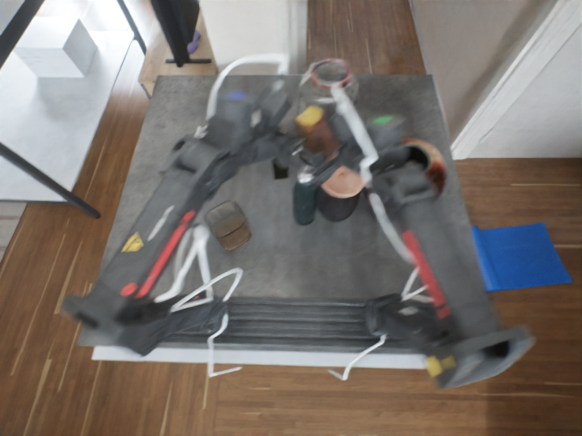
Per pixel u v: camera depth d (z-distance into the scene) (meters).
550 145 1.723
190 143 0.400
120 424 1.310
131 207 0.961
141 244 0.367
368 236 0.901
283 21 1.095
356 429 1.282
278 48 1.201
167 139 1.075
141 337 0.381
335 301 0.784
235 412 1.319
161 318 0.416
